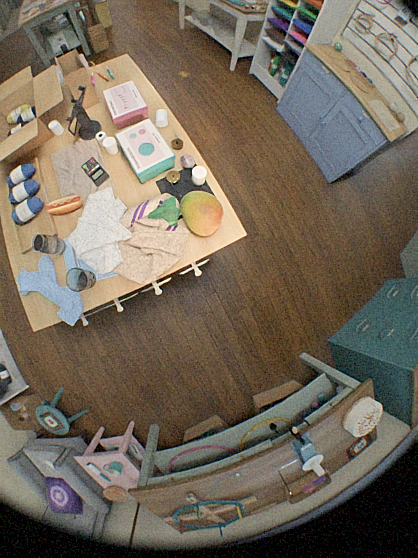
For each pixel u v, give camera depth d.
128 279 0.750
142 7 2.407
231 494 0.499
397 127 0.838
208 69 1.927
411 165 1.657
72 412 1.280
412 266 1.275
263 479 0.517
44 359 1.389
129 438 1.040
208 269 1.513
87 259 0.720
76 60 0.796
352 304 1.392
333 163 1.466
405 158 1.678
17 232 0.780
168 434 1.233
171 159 0.758
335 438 0.542
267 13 1.111
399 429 0.406
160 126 0.862
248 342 1.391
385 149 1.151
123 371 1.372
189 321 1.442
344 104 1.049
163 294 1.487
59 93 0.741
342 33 0.856
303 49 1.108
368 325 1.108
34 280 0.743
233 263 1.515
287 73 1.569
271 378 1.314
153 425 1.238
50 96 0.746
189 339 1.414
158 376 1.359
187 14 2.281
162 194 0.809
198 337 1.415
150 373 1.366
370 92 0.901
